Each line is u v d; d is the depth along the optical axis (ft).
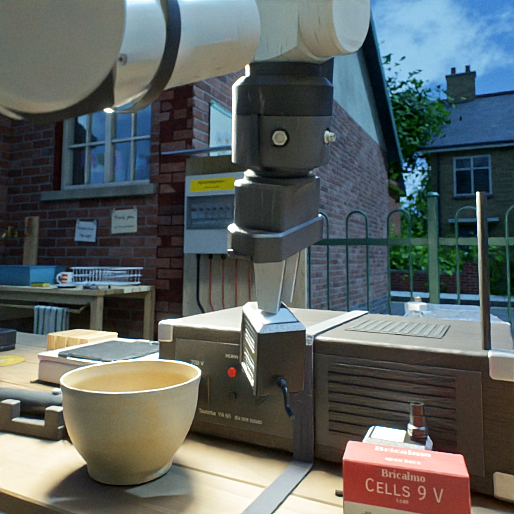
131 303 11.161
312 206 1.451
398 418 1.741
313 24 1.161
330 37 1.159
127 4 0.806
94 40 0.637
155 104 11.319
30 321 11.818
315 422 1.881
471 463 1.621
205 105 11.235
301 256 8.394
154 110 11.319
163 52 0.869
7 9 0.535
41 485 1.676
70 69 0.626
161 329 2.264
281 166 1.265
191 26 0.921
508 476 1.574
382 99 28.436
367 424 1.789
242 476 1.768
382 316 2.612
